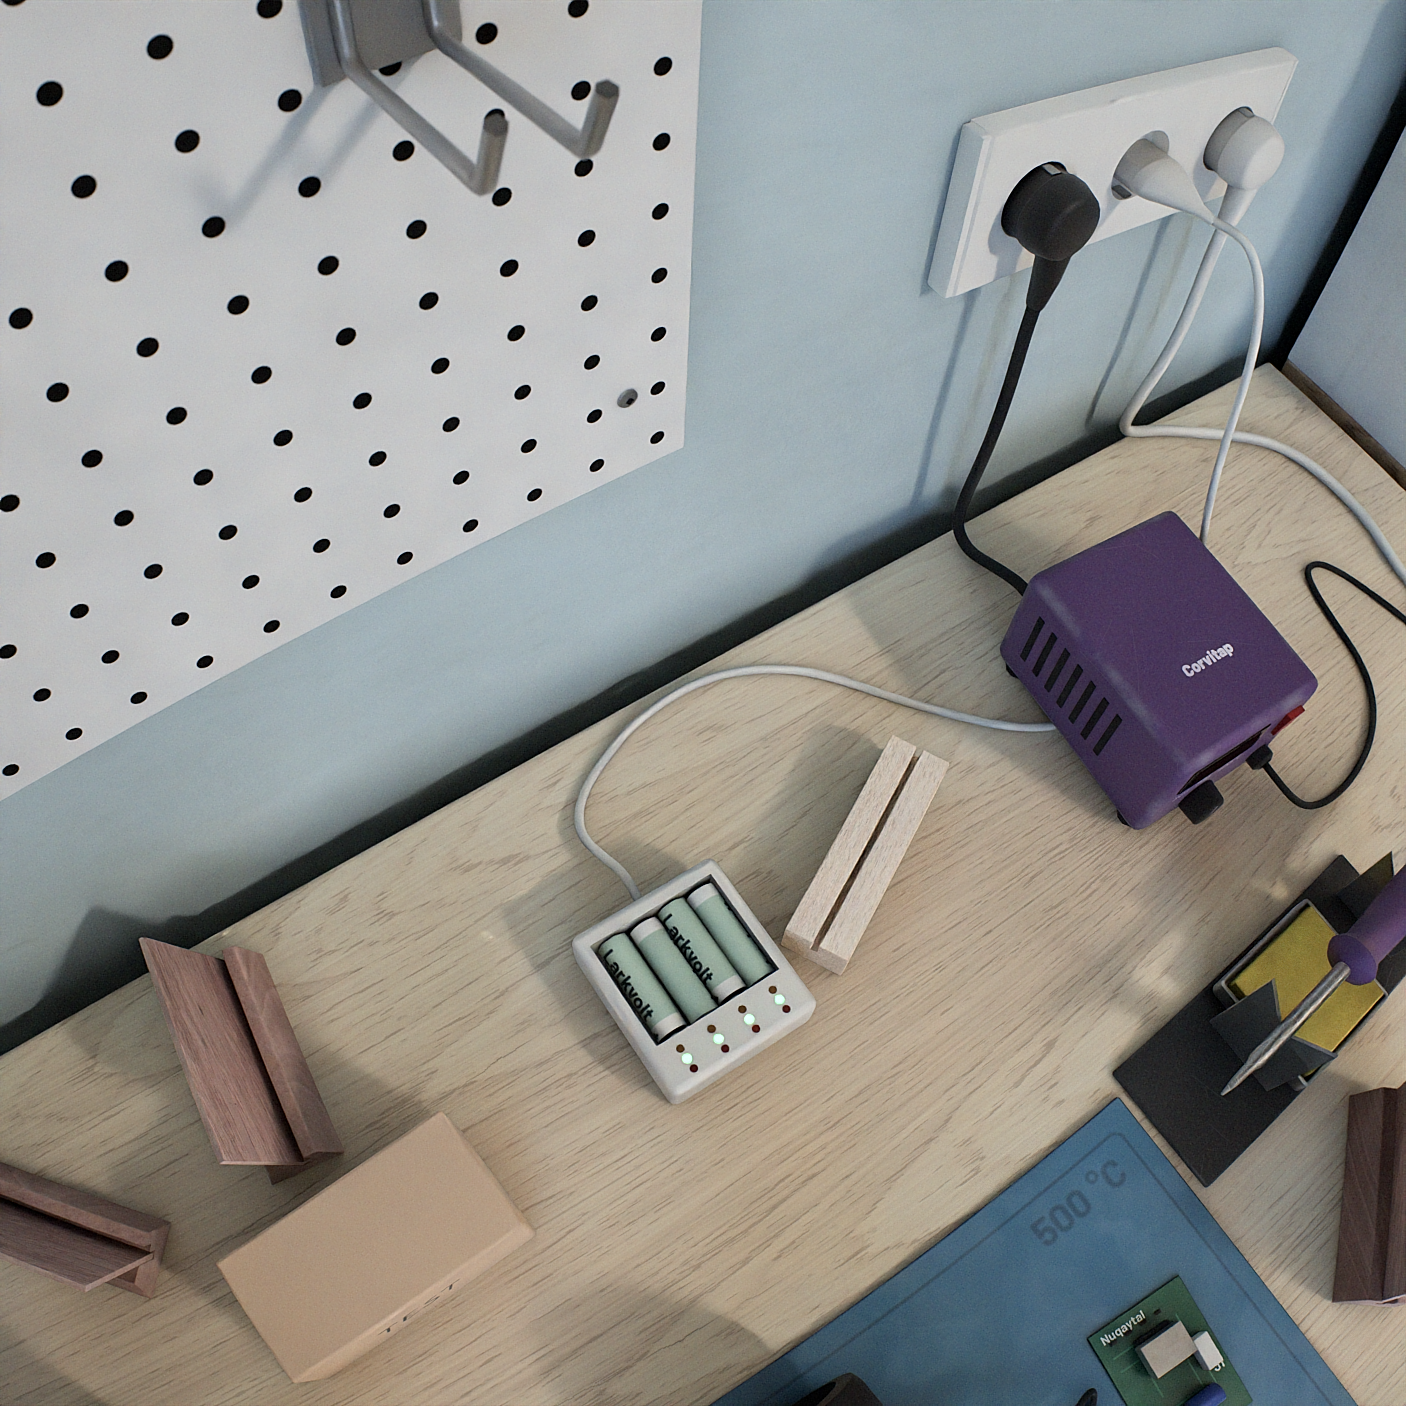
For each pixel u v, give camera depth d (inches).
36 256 8.79
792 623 23.64
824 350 18.58
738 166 14.20
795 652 23.30
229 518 12.79
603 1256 17.61
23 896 16.99
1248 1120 18.69
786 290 16.81
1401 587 24.93
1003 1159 18.54
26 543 11.14
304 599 14.69
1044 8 14.58
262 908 20.29
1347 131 22.51
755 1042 18.49
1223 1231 17.77
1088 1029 19.68
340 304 11.40
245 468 12.36
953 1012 19.80
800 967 20.14
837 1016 19.73
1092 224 17.13
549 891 20.67
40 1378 15.80
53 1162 17.69
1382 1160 17.55
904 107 14.89
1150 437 26.75
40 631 12.19
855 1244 17.81
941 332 20.12
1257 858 21.38
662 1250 17.69
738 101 13.27
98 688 13.50
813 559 24.22
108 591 12.43
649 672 23.91
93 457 10.90
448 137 10.50
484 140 7.17
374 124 9.89
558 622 20.44
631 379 15.12
